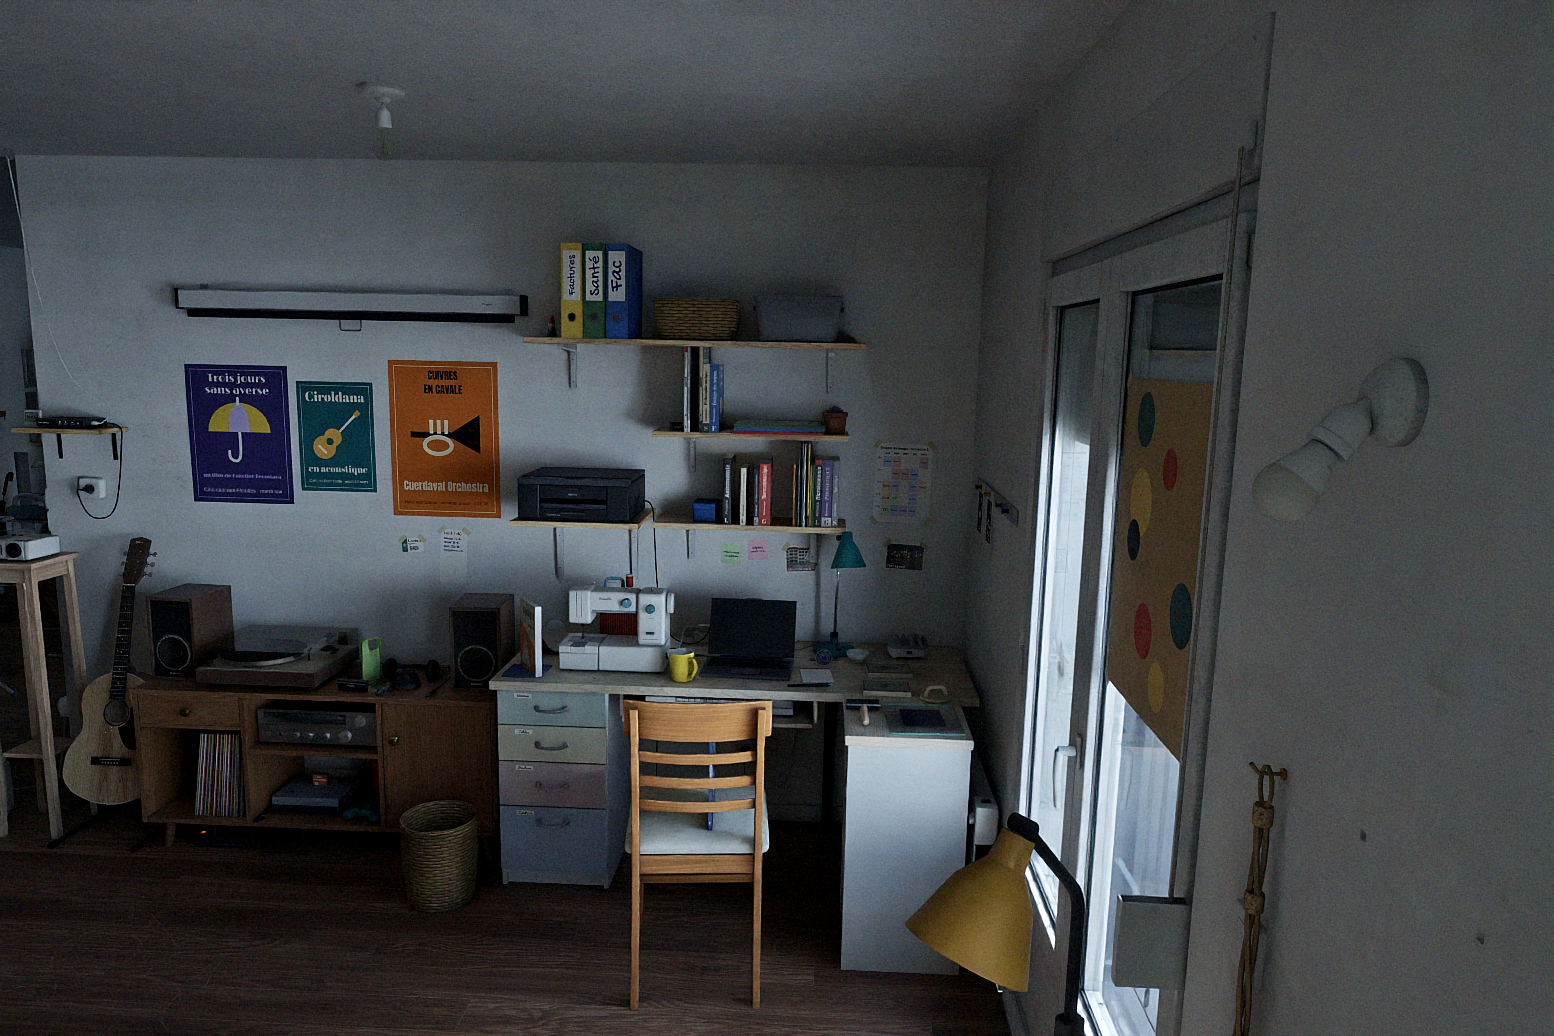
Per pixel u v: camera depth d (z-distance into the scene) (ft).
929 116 9.662
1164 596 5.798
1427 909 3.055
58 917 10.987
